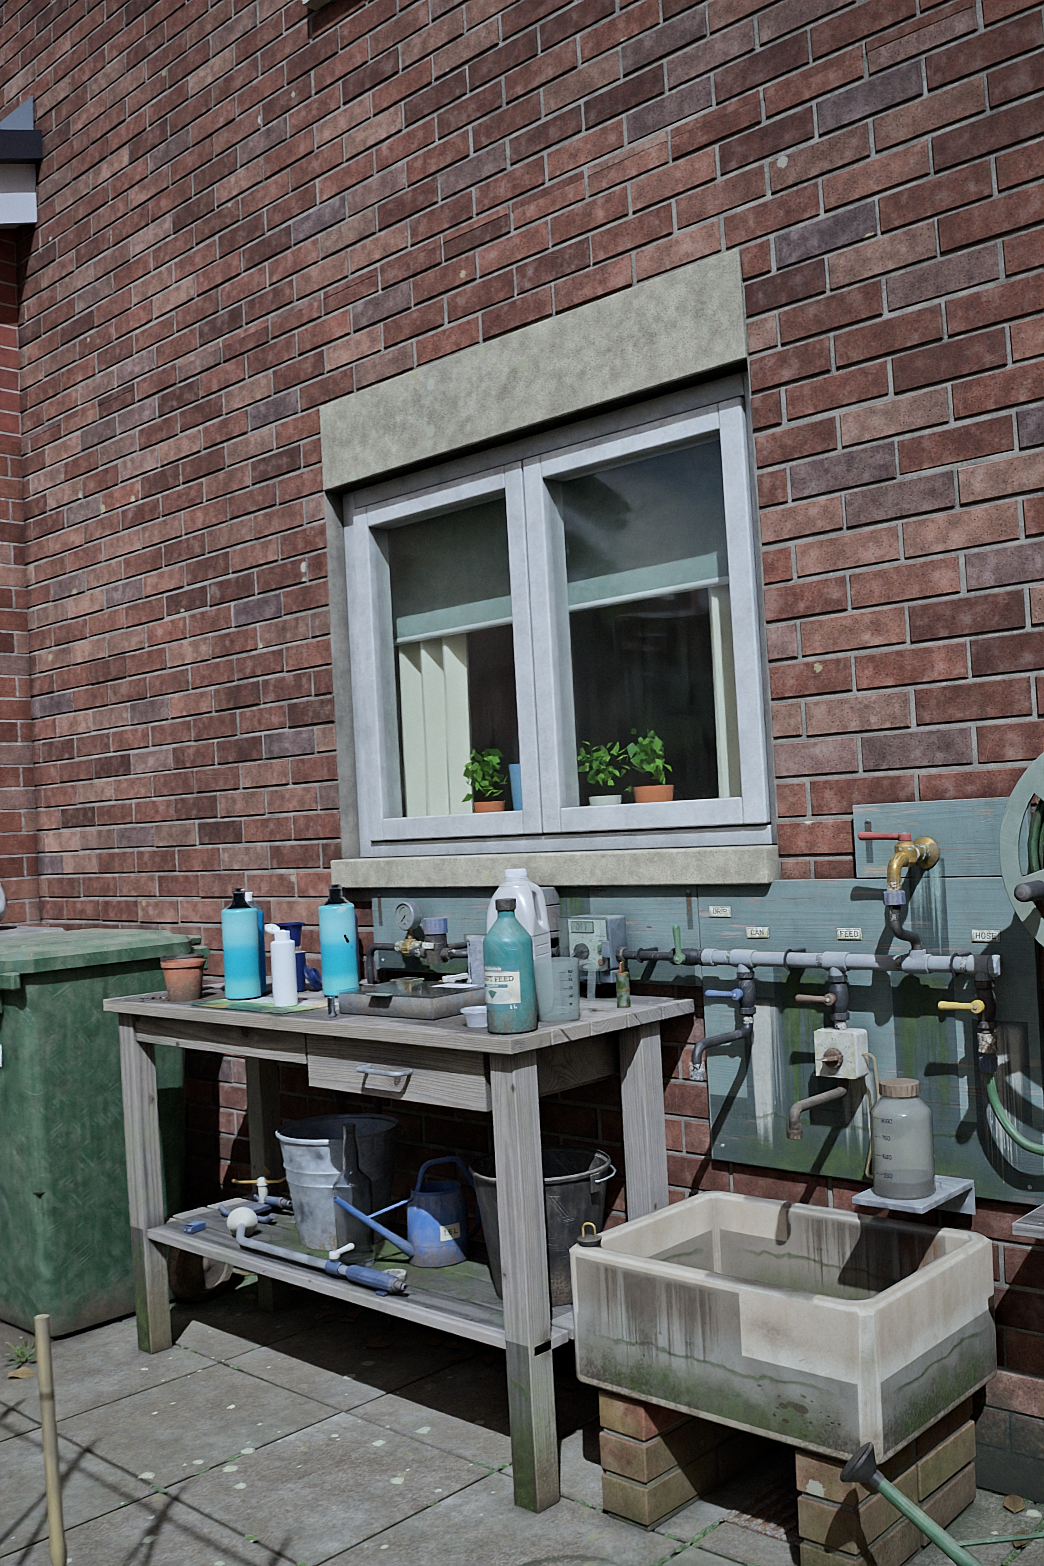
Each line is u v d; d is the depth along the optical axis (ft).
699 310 9.080
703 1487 7.999
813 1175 8.644
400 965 11.127
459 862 10.549
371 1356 10.512
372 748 11.644
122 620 13.999
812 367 8.519
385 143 11.178
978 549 7.832
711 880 8.968
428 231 10.835
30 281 15.224
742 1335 7.108
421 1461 8.680
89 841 14.522
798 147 8.562
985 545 7.803
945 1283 7.183
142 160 13.634
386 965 11.242
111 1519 8.083
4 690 15.113
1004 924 7.692
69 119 14.628
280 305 12.137
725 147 8.921
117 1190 11.494
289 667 12.134
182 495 13.221
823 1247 8.293
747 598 9.077
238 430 12.586
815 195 8.477
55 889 15.035
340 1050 9.095
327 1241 9.997
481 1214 8.831
